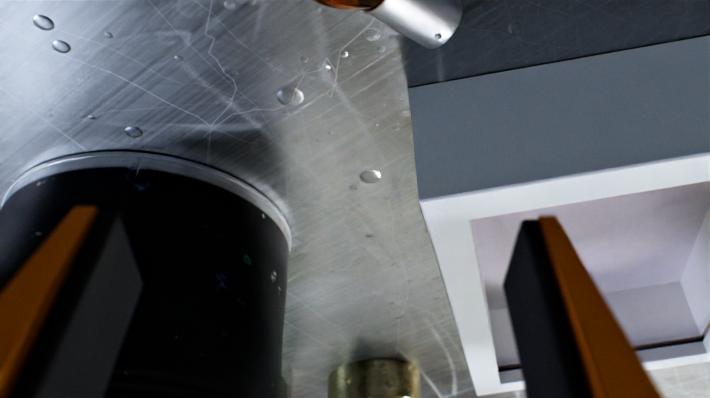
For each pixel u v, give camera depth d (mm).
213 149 193
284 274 219
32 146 184
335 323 305
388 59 171
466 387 405
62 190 180
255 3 152
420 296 291
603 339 53
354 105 184
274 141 193
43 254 53
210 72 168
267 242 208
